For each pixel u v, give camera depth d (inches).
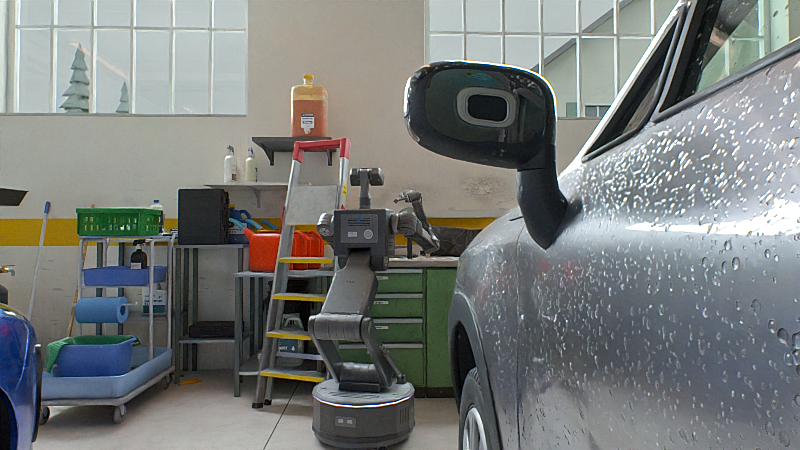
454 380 70.19
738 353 15.08
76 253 162.46
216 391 139.92
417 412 122.84
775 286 13.77
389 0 169.09
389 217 107.46
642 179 23.31
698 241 17.25
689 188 19.03
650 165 23.10
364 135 167.50
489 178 168.93
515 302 40.81
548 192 31.99
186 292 161.70
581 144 170.60
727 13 25.90
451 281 132.40
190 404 129.15
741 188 16.02
